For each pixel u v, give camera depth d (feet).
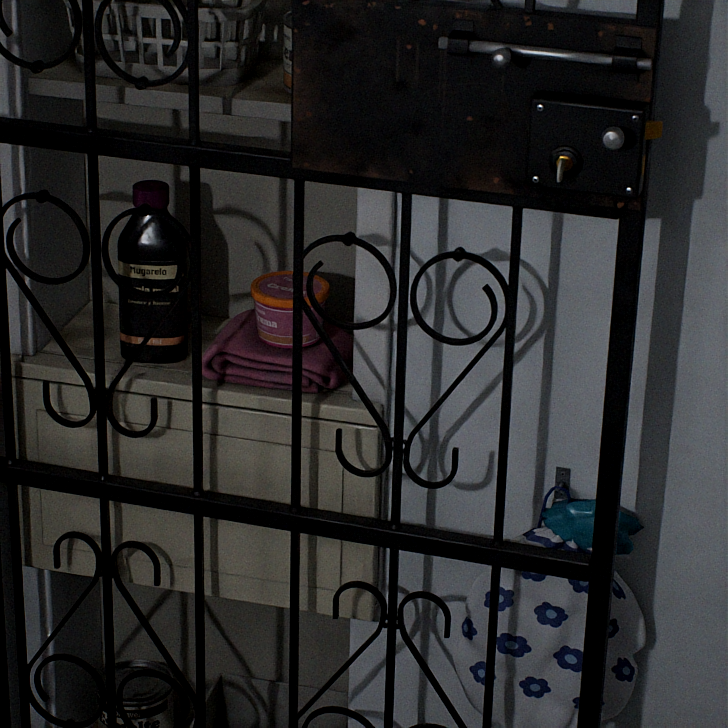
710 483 7.969
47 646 9.151
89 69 7.611
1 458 8.496
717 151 7.416
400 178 7.382
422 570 8.475
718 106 7.347
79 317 8.853
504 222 7.745
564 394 7.975
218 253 8.783
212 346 8.268
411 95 7.240
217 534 8.500
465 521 8.326
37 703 8.966
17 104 8.016
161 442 8.386
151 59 8.246
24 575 9.021
